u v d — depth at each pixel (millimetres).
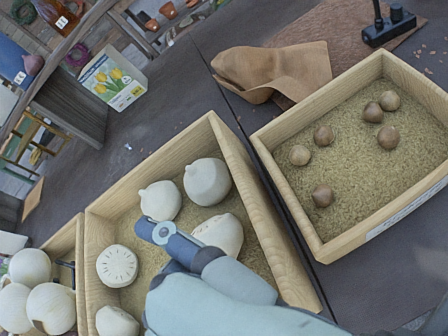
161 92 547
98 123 616
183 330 77
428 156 178
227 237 199
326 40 343
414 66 247
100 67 508
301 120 260
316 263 222
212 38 545
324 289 206
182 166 327
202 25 618
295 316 72
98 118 627
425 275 161
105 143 594
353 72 229
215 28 565
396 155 196
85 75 513
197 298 83
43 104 456
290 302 145
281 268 161
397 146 199
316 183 231
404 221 192
